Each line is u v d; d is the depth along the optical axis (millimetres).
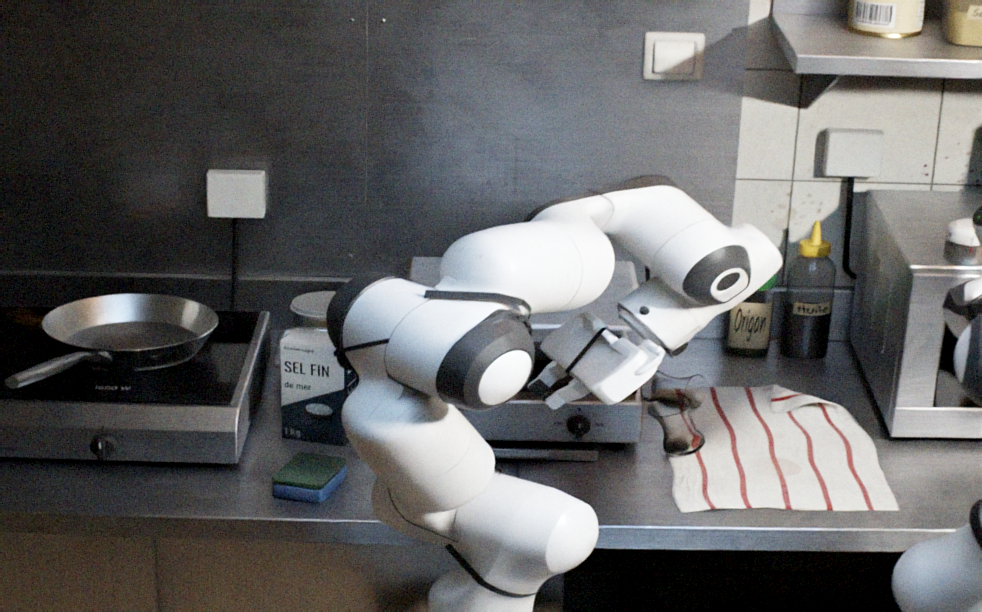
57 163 3105
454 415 2102
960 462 2781
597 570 3416
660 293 2371
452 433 2090
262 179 3081
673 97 3055
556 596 2673
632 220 2323
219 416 2691
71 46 3024
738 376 3066
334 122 3075
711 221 2314
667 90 3051
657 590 3433
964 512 2632
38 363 2818
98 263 3177
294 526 2583
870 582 3425
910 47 2807
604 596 3438
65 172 3112
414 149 3093
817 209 3133
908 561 2133
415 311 2027
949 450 2819
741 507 2635
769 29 3009
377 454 2071
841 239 3154
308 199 3129
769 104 3060
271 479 2690
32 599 2690
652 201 2321
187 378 2780
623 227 2331
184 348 2804
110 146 3093
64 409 2692
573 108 3064
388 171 3109
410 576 2694
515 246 2055
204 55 3030
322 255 3169
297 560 2685
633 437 2771
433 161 3101
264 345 2955
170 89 3053
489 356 1983
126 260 3174
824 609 3347
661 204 2319
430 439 2067
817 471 2746
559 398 2369
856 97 3054
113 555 2659
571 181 3114
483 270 2041
